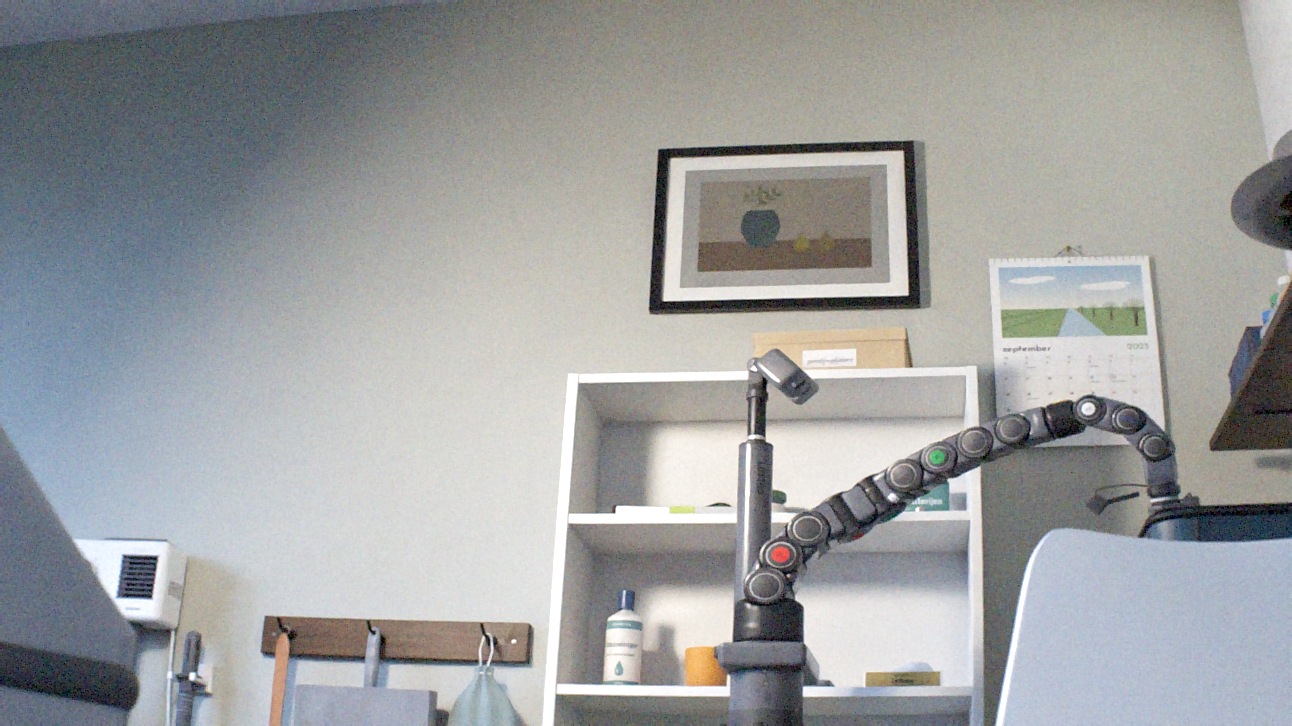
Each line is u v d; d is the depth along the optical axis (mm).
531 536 2838
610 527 2604
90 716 887
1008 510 2721
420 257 3135
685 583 2736
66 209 3342
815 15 3251
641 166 3149
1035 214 2968
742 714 2093
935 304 2917
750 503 2349
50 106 3488
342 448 2974
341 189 3240
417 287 3105
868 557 2705
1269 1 2826
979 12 3194
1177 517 1564
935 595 2656
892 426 2805
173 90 3441
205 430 3038
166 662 2833
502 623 2751
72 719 879
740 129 3152
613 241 3082
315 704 2665
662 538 2660
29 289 3263
